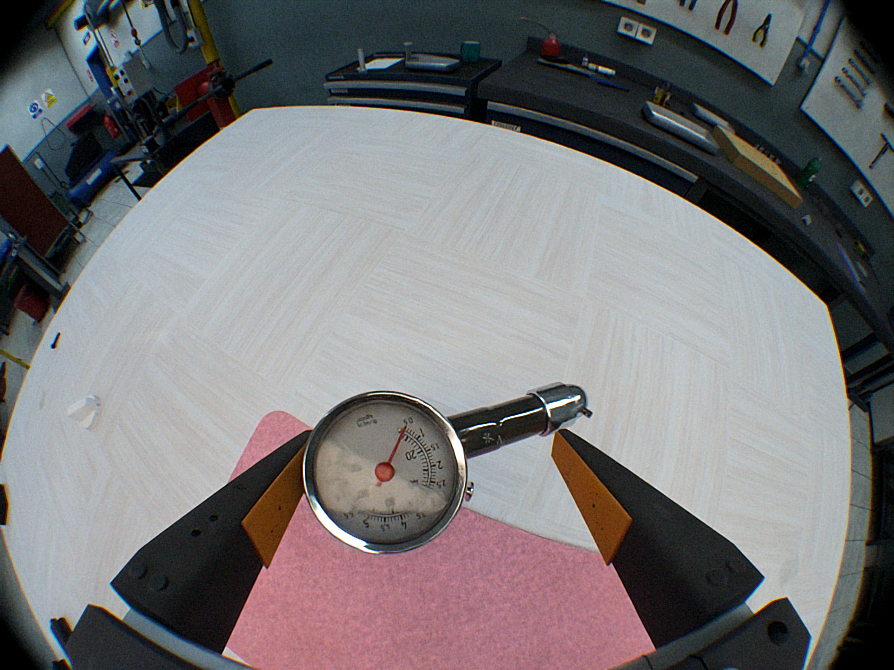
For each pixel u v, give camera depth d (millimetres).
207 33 930
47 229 1290
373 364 260
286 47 1169
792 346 267
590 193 377
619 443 226
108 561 141
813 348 264
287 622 154
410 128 459
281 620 154
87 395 230
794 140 560
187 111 653
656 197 389
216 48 1081
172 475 203
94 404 215
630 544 52
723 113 710
